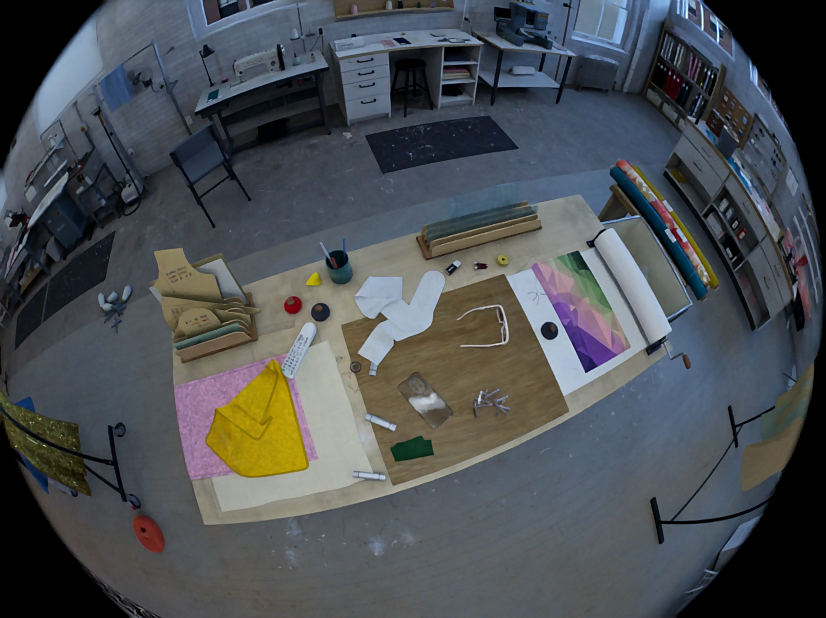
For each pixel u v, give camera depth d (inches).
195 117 101.85
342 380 37.87
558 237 47.22
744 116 70.79
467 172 103.03
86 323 78.48
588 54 119.60
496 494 60.68
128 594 27.52
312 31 90.92
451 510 59.47
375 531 57.37
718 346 72.71
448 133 112.98
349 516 58.91
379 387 37.46
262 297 42.90
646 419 65.47
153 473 59.06
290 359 38.08
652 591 36.08
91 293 84.25
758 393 61.02
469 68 111.94
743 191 63.59
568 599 44.28
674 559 40.84
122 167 99.45
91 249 94.19
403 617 46.11
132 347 75.35
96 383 68.86
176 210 99.56
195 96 93.61
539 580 48.98
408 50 109.31
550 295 42.64
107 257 91.37
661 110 142.28
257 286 43.69
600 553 50.01
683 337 75.25
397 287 43.28
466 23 103.41
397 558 54.26
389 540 56.38
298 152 109.60
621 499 56.48
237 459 32.46
